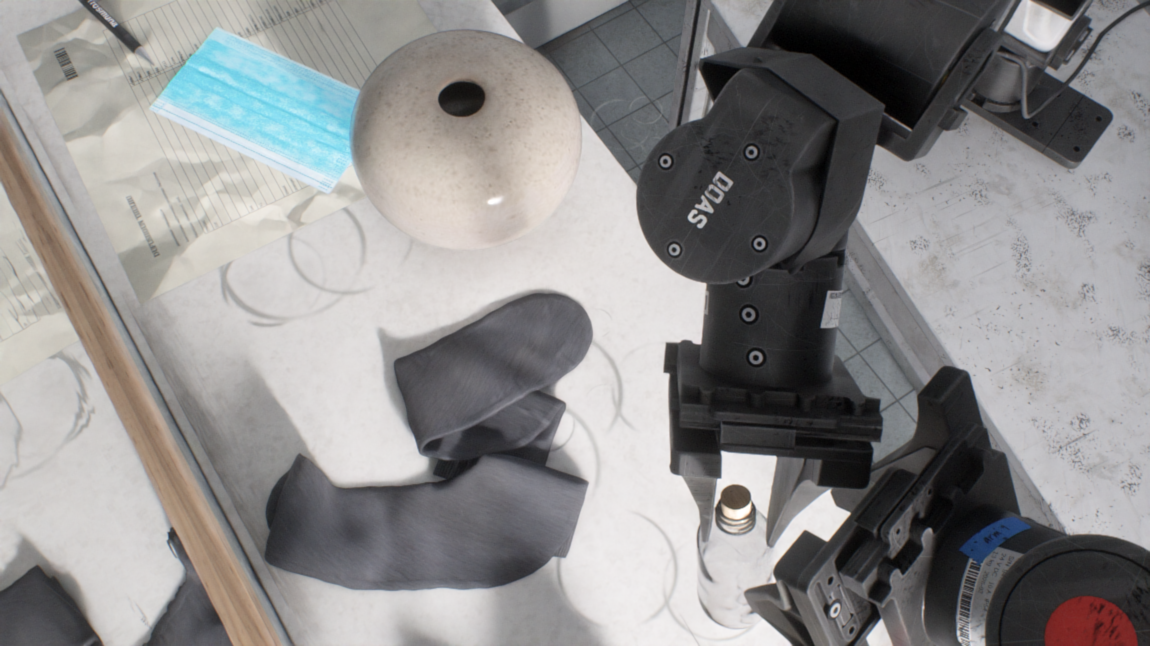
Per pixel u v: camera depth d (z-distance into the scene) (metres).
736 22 0.980
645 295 0.819
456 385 0.778
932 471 0.384
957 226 0.893
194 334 0.802
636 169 1.926
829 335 0.445
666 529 0.744
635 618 0.719
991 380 0.836
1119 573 0.284
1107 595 0.284
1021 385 0.835
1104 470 0.807
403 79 0.750
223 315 0.809
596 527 0.744
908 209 0.900
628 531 0.743
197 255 0.829
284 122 0.877
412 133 0.731
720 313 0.446
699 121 0.364
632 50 2.036
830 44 0.407
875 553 0.376
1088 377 0.838
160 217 0.842
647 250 0.835
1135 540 0.785
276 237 0.836
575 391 0.786
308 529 0.716
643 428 0.775
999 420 0.822
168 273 0.822
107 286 0.818
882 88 0.405
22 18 0.924
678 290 0.821
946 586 0.380
